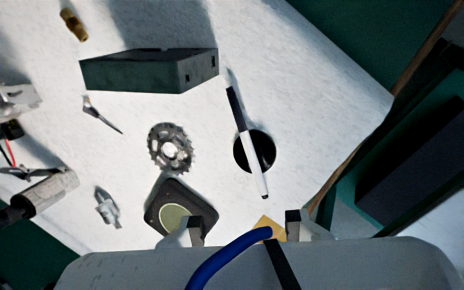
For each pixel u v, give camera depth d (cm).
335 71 30.1
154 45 35.0
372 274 14.7
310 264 15.6
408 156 75.1
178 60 25.9
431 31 29.1
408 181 78.2
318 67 30.4
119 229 54.7
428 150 72.8
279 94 33.5
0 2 38.3
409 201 80.9
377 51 31.3
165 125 40.2
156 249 18.1
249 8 29.6
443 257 14.7
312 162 36.5
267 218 42.9
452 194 40.2
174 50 32.3
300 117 34.1
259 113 35.4
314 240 18.2
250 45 31.8
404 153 78.2
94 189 51.1
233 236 46.9
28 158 52.5
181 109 38.3
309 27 30.6
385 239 16.5
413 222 43.8
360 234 126.6
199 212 43.9
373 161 88.0
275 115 34.9
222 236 47.7
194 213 44.3
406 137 81.8
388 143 84.1
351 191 95.0
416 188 78.5
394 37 30.2
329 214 83.8
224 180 41.9
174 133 39.8
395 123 82.2
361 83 30.6
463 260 44.3
